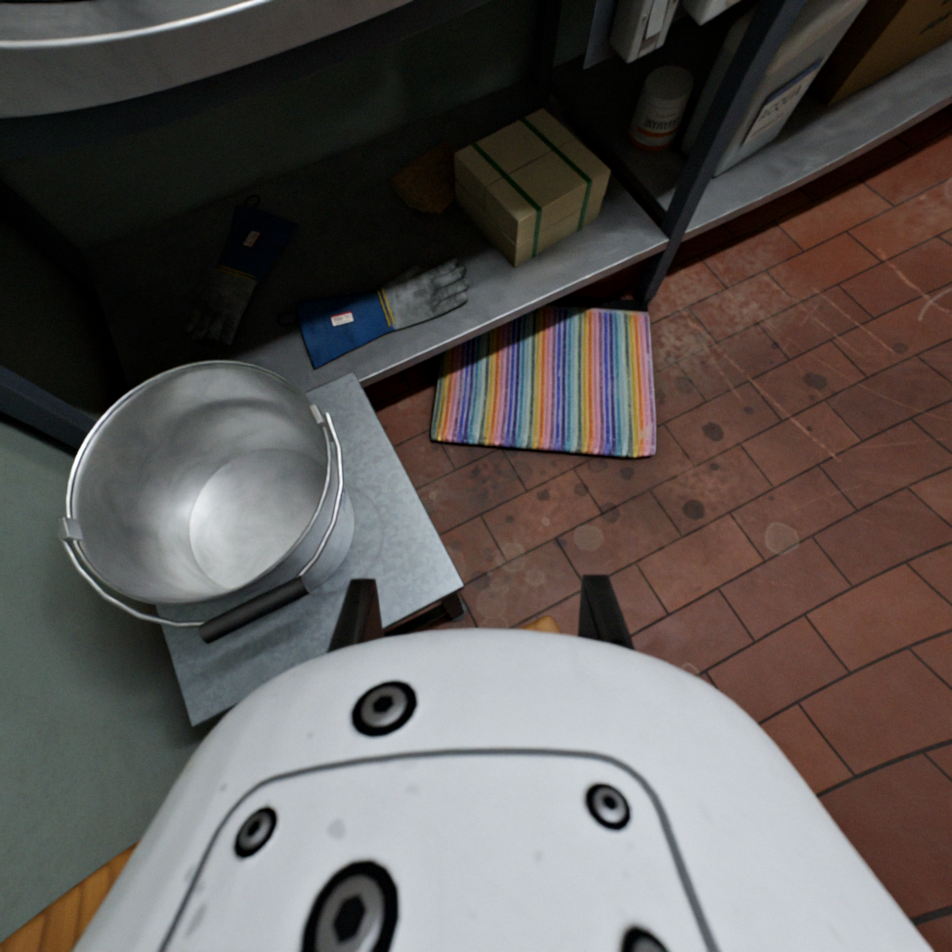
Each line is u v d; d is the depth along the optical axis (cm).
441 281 114.0
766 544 116.8
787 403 128.4
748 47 85.1
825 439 124.8
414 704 5.0
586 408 126.3
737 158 120.7
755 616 111.7
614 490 122.6
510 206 105.9
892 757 102.7
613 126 130.1
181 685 68.3
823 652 108.7
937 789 101.5
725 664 108.7
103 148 112.1
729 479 122.4
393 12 55.5
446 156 125.2
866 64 122.7
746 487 121.5
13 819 55.5
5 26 46.5
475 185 111.3
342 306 113.0
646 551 117.4
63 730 62.7
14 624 63.1
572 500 122.2
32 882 55.7
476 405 128.3
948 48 128.5
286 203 125.9
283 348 111.8
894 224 144.8
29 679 61.7
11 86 47.5
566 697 5.1
